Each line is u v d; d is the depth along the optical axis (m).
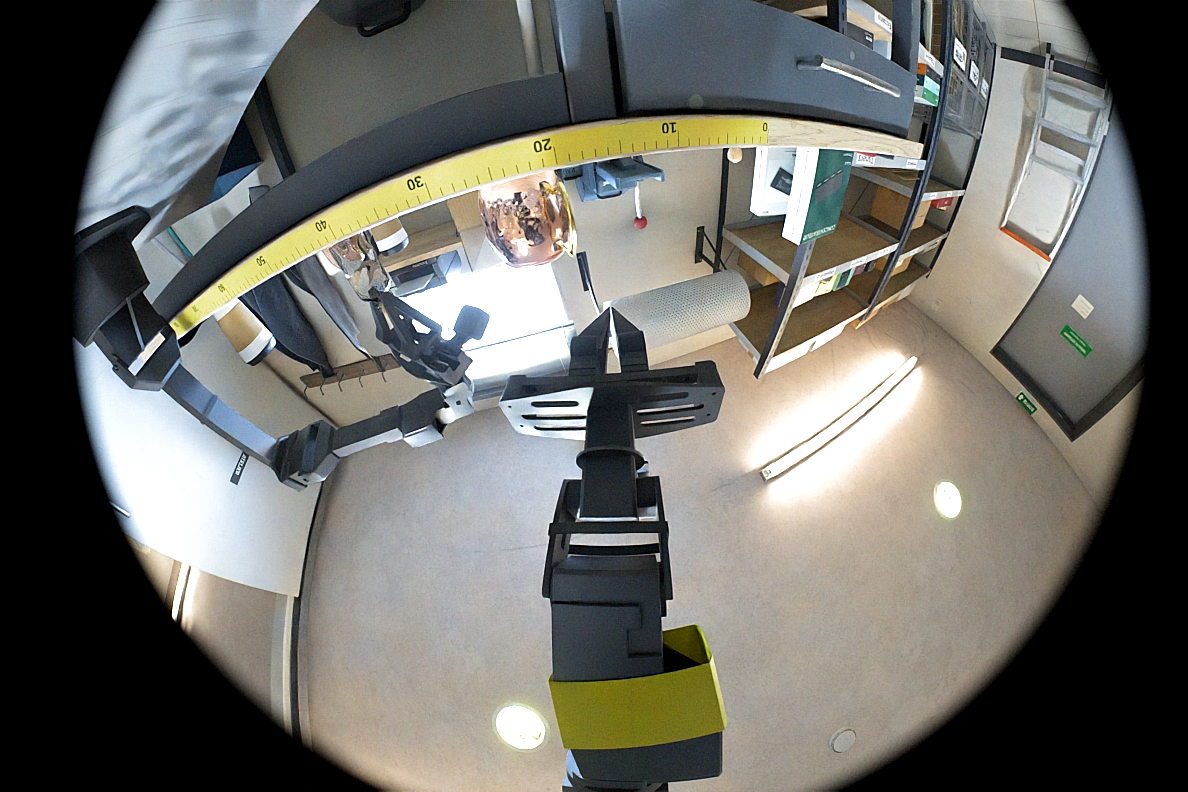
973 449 0.623
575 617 0.063
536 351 1.265
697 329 0.871
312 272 0.680
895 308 1.613
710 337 1.631
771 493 0.925
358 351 1.003
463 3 0.459
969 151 0.799
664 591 0.071
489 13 0.502
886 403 1.074
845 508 0.759
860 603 0.420
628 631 0.059
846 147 0.233
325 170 0.147
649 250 1.140
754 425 1.209
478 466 1.184
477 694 0.320
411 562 0.745
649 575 0.075
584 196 0.665
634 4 0.133
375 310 0.242
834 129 0.216
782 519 0.821
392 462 1.166
